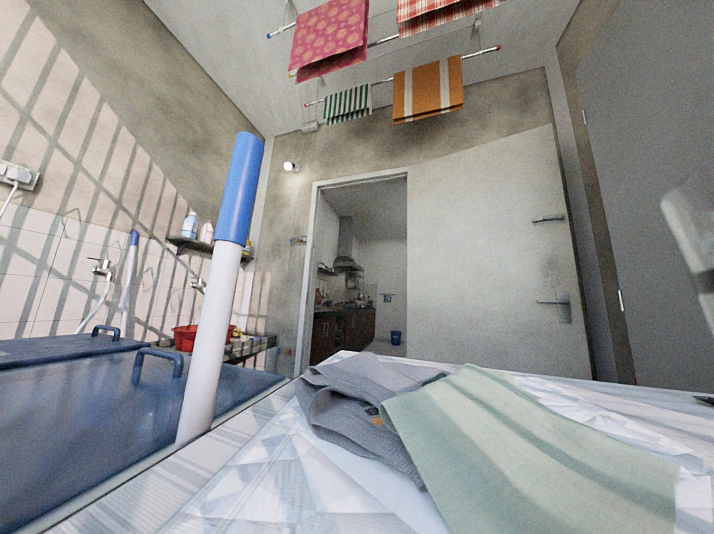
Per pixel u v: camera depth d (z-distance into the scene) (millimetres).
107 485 134
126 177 1030
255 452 102
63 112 825
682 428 140
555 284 899
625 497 83
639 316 540
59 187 822
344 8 845
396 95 1163
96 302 925
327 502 78
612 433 130
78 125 867
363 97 1231
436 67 1115
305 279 1552
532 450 103
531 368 890
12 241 713
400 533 68
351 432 112
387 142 1572
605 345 909
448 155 1272
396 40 1222
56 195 814
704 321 412
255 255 1779
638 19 522
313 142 1821
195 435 130
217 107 1524
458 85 1050
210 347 140
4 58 686
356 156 1640
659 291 494
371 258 5008
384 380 173
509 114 1317
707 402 174
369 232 4626
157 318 1159
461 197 1184
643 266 530
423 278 1215
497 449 101
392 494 83
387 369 188
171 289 1230
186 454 100
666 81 469
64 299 833
